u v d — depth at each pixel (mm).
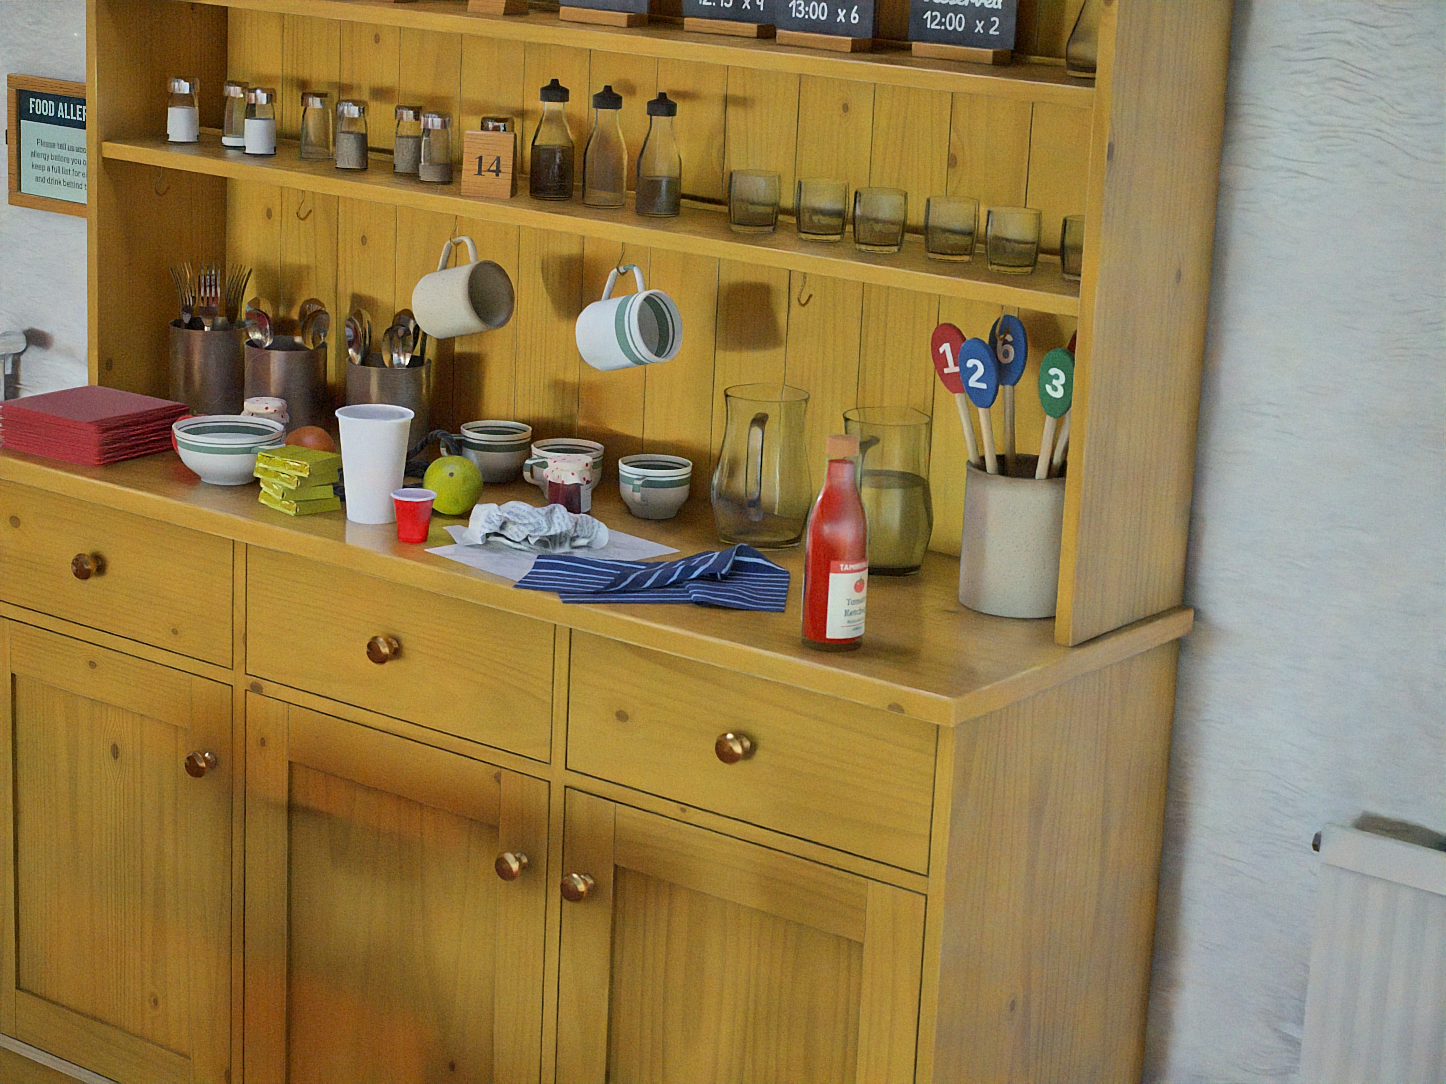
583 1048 3374
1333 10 3115
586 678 3277
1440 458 3127
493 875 3423
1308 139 3156
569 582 3298
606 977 3334
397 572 3380
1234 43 3190
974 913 3092
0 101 4390
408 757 3462
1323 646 3247
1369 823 3252
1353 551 3205
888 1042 3112
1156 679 3316
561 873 3349
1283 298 3205
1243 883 3357
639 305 3406
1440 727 3182
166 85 3992
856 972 3132
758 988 3215
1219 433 3279
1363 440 3177
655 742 3233
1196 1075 3436
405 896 3515
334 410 4059
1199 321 3242
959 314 3432
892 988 3097
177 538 3636
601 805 3295
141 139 3957
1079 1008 3315
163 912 3781
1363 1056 3215
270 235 4075
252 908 3667
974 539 3253
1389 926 3176
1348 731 3248
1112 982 3367
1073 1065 3329
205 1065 3770
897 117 3438
